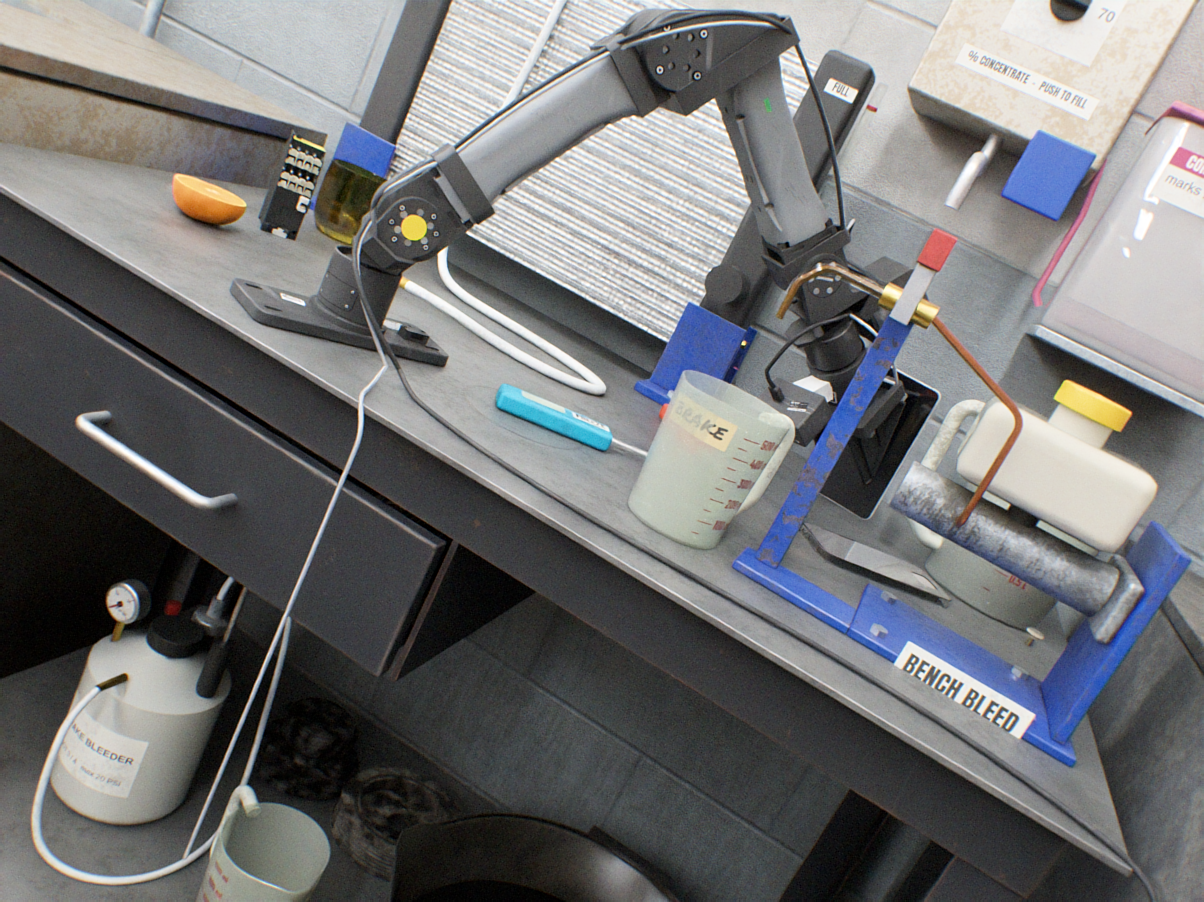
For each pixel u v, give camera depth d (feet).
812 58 4.182
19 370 2.941
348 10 4.846
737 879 4.754
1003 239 4.032
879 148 4.141
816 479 2.617
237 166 4.326
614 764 4.889
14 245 2.939
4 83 3.223
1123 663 3.163
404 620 2.625
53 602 4.722
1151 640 3.037
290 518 2.695
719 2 4.276
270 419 2.723
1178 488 3.940
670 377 4.091
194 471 2.779
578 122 2.846
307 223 4.129
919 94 3.679
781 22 2.818
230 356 2.740
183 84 4.055
